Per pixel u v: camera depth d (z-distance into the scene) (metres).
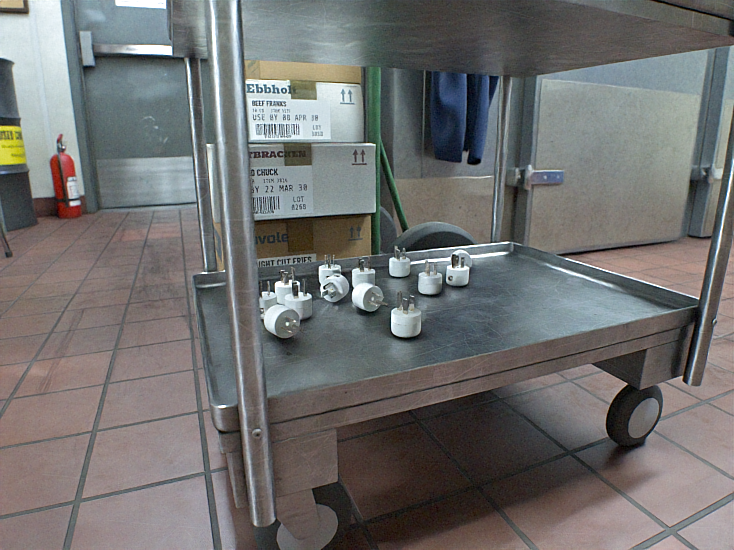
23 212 2.359
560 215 1.656
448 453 0.628
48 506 0.521
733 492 0.537
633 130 1.696
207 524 0.505
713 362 0.875
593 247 1.767
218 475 0.584
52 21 2.524
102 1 2.681
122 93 2.853
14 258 1.716
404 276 0.749
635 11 0.402
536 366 0.465
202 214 0.678
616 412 0.602
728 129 1.923
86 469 0.587
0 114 2.180
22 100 2.566
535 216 1.611
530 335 0.522
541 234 1.643
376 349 0.488
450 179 1.522
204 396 0.771
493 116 1.529
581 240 1.729
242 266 0.298
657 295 0.628
